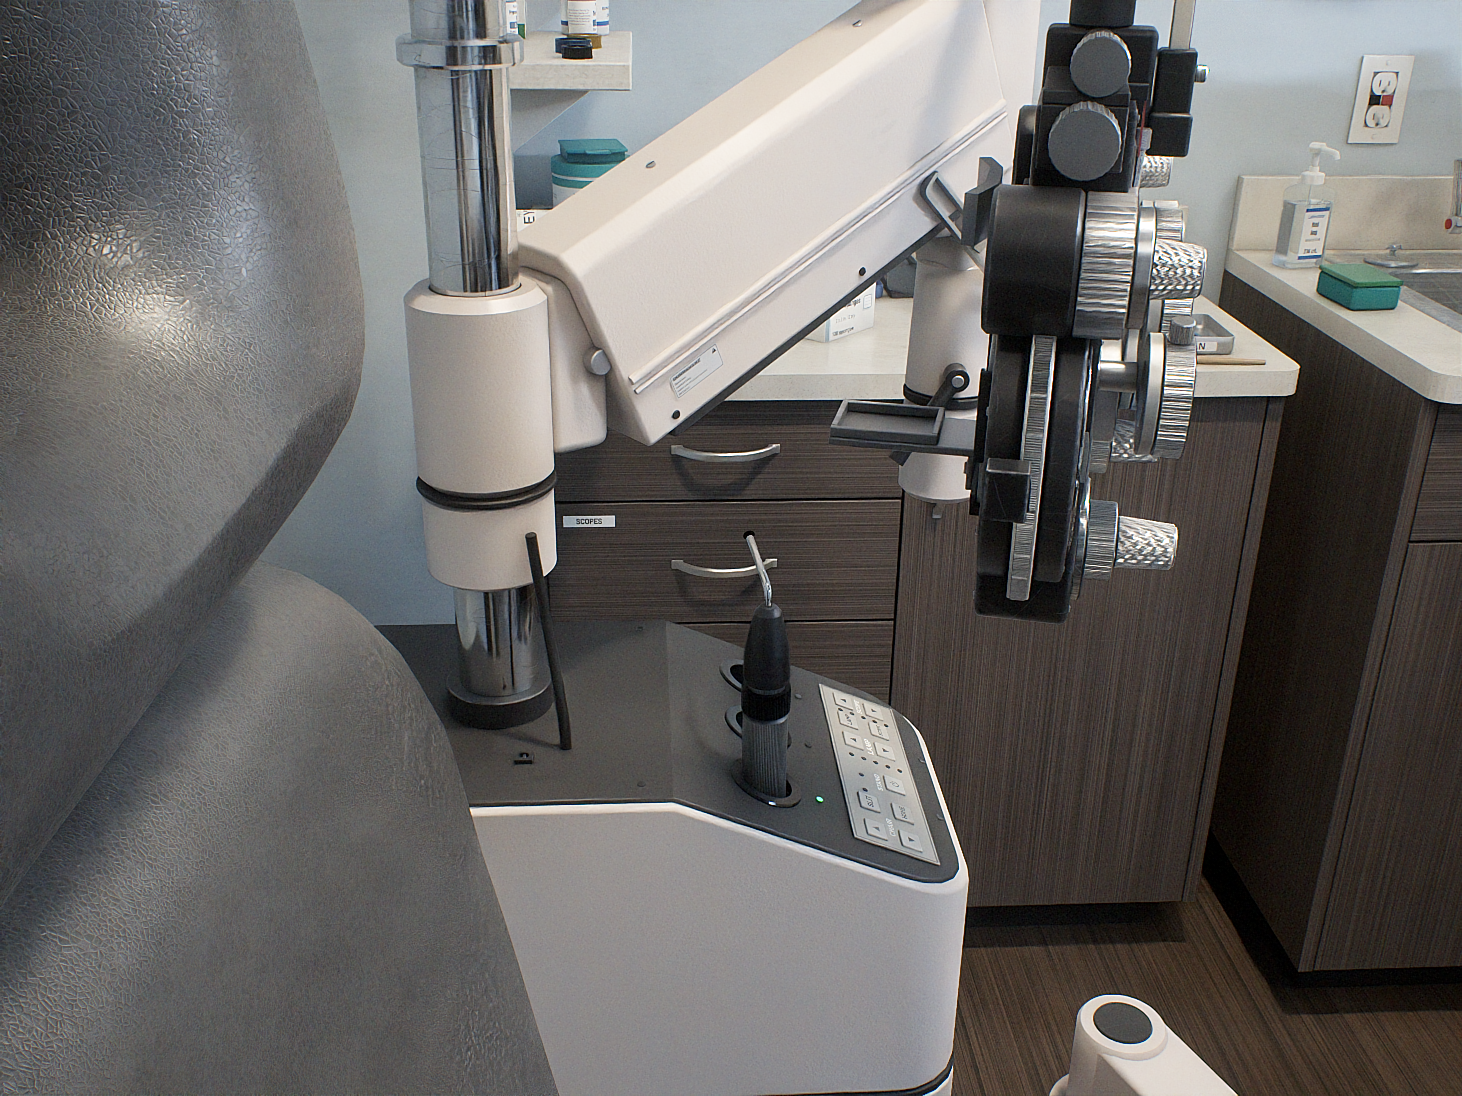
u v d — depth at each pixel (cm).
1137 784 189.9
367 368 124.8
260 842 34.3
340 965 37.5
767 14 188.5
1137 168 59.3
